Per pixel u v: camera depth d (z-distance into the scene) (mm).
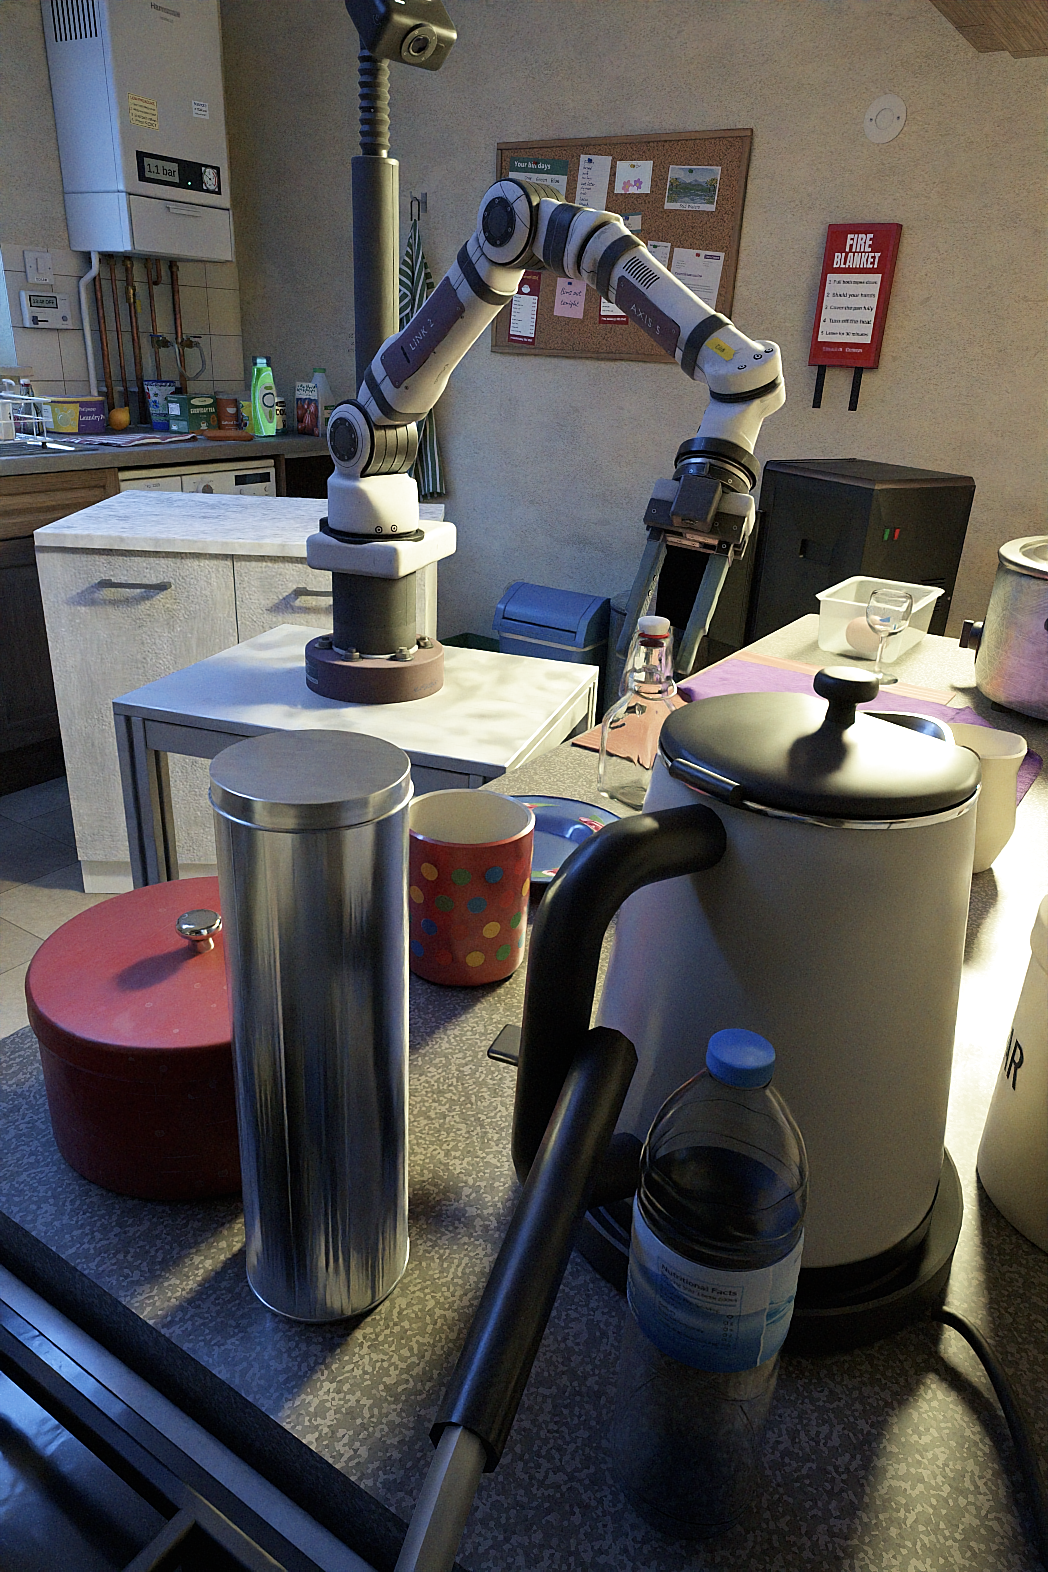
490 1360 256
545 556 3431
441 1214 459
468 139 3136
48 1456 379
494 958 611
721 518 836
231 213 3365
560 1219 291
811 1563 337
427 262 3339
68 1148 469
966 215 2503
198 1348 395
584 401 3187
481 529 3538
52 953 484
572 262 932
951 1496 359
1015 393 2557
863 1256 406
